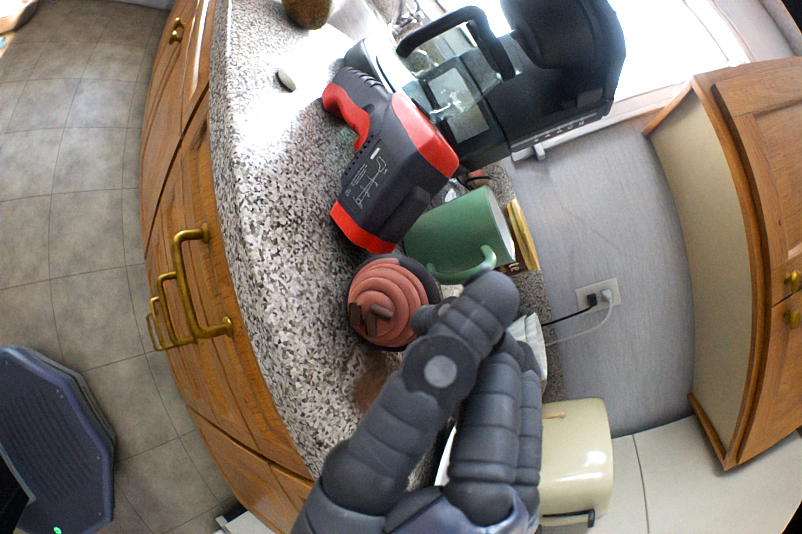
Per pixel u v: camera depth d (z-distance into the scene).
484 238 0.219
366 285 0.147
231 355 0.238
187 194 0.257
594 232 0.508
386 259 0.163
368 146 0.171
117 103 0.595
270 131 0.166
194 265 0.261
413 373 0.054
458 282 0.210
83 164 0.491
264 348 0.142
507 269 0.419
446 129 0.393
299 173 0.180
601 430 0.303
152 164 0.431
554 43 0.187
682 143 0.258
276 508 0.312
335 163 0.218
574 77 0.236
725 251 0.209
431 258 0.251
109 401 0.448
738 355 0.168
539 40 0.192
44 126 0.309
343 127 0.245
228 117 0.140
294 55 0.211
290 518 0.300
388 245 0.186
